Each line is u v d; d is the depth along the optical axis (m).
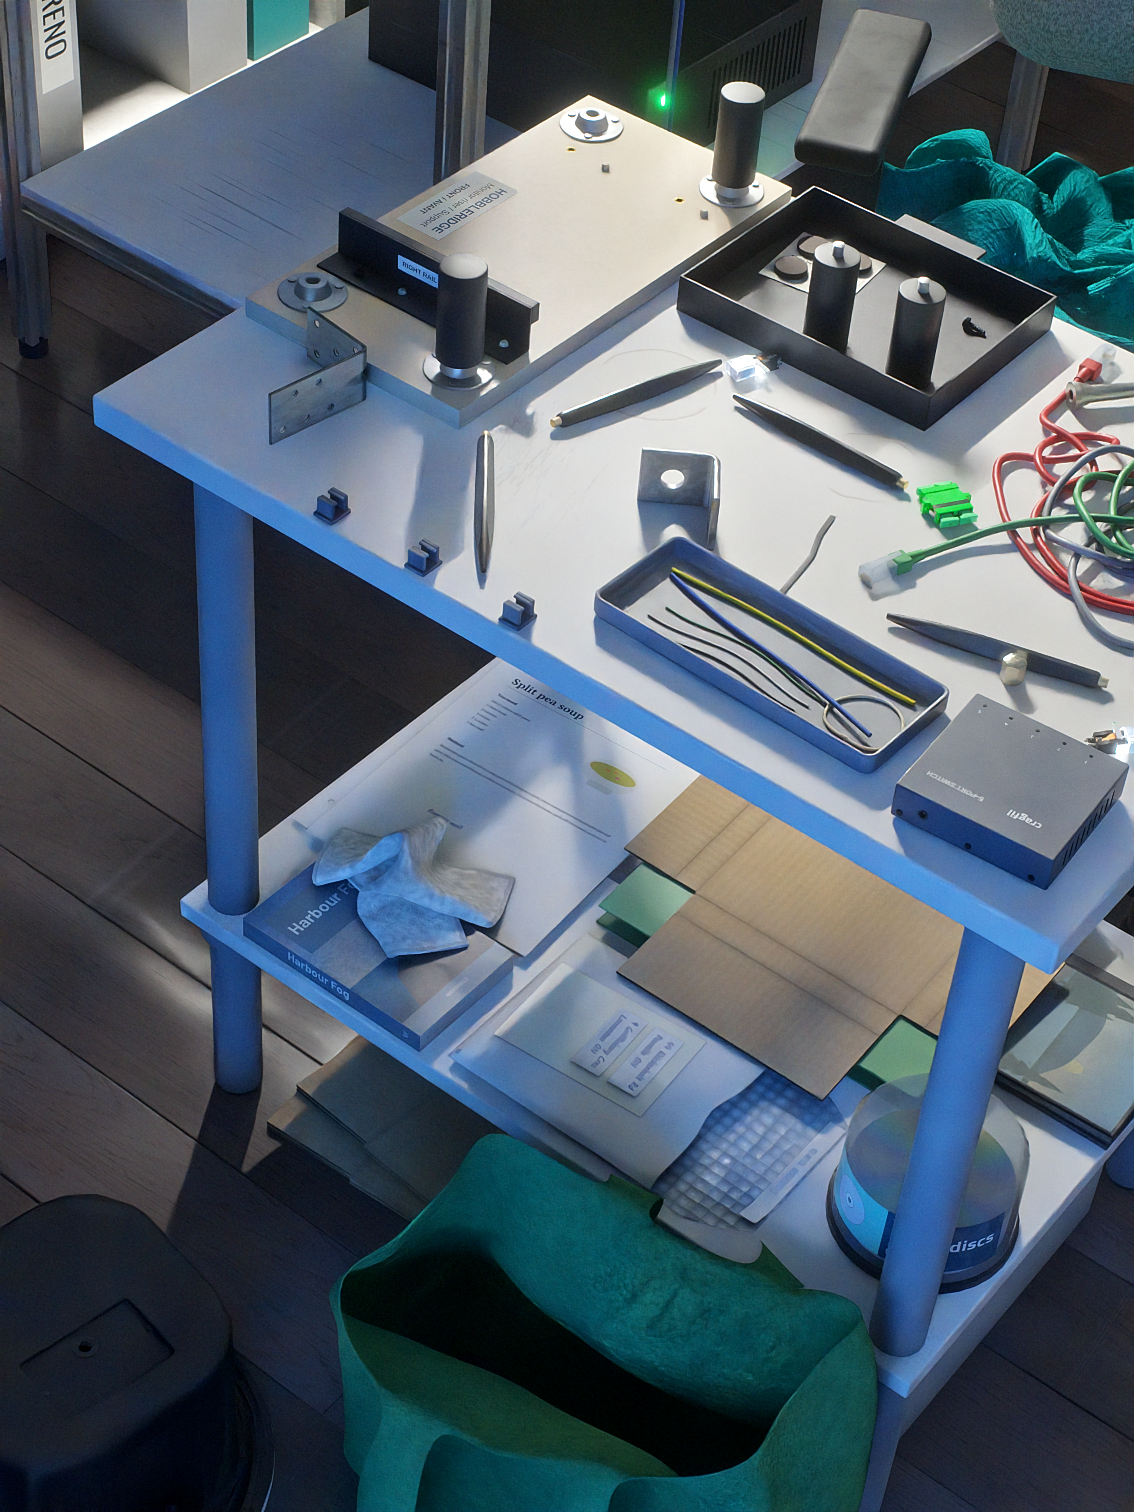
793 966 2.083
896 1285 1.812
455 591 1.672
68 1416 1.836
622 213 1.968
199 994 2.349
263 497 1.732
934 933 2.108
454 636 2.713
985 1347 2.135
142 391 1.801
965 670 1.649
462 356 1.788
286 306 1.855
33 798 2.509
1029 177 2.403
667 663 1.636
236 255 2.772
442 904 2.085
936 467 1.796
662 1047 2.029
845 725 1.600
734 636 1.652
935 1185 1.733
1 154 2.840
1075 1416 2.094
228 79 3.027
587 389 1.834
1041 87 3.318
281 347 1.847
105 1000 2.337
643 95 2.841
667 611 1.665
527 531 1.719
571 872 2.166
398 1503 1.744
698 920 2.113
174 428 1.773
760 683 1.622
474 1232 1.975
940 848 1.536
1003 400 1.857
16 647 2.658
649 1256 1.857
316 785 2.546
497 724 2.287
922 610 1.688
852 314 1.918
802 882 2.141
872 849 1.541
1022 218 2.262
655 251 1.934
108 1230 1.945
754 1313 1.836
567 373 1.846
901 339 1.831
